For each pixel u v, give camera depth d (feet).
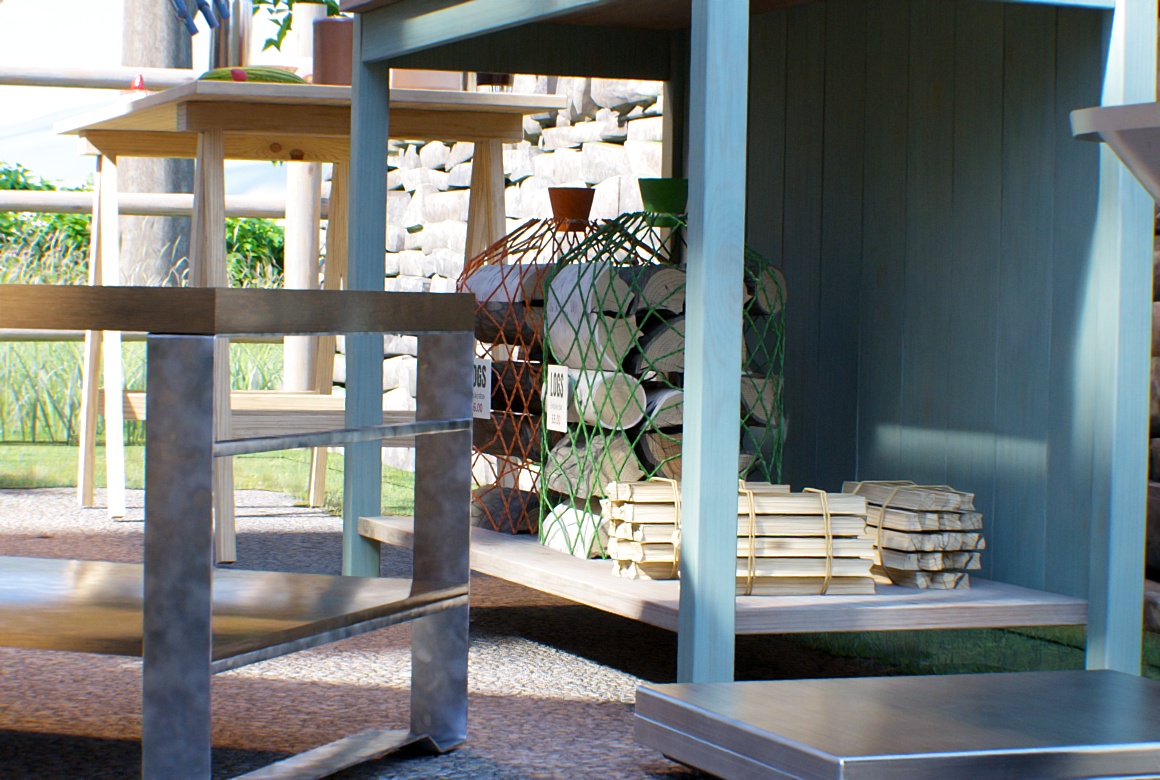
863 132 11.950
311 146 18.633
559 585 10.754
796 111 12.582
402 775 8.647
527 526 12.562
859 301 11.978
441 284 23.785
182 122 15.364
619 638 12.297
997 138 10.845
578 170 21.042
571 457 11.722
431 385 9.207
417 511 9.234
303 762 8.248
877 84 11.822
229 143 18.447
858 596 10.172
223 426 15.072
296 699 10.218
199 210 15.547
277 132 15.468
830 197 12.250
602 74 13.733
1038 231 10.545
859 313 11.979
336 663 11.248
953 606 9.915
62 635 7.514
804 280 12.496
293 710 9.945
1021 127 10.667
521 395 12.485
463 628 9.199
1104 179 9.999
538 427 12.455
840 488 12.139
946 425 11.237
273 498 20.131
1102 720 8.209
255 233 129.429
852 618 9.783
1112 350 9.945
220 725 9.552
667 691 8.688
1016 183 10.704
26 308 7.454
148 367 7.352
